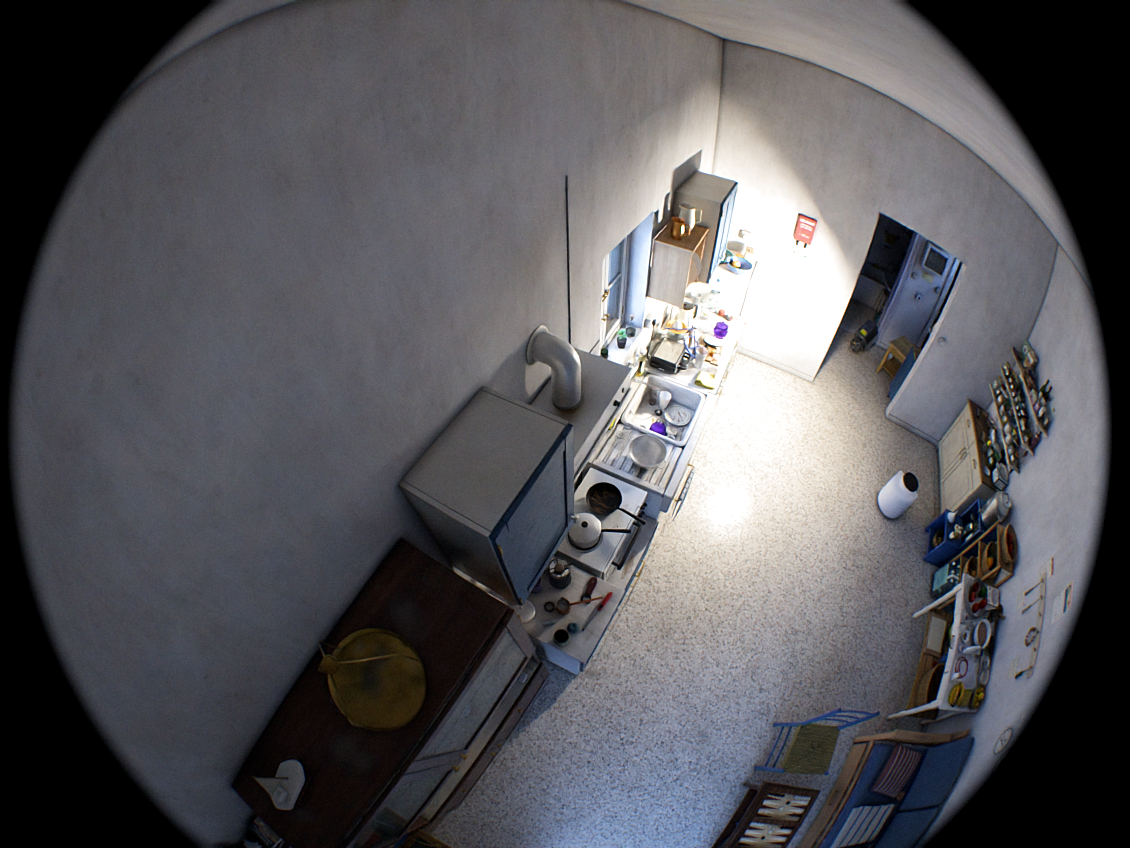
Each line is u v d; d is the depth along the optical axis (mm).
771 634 2677
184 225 377
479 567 1380
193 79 215
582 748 2281
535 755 2255
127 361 364
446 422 1261
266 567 772
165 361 438
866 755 1673
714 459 3662
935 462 3466
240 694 719
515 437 1238
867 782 1440
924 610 2357
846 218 2786
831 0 250
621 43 1126
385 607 1101
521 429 1255
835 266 3178
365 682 955
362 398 910
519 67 822
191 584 570
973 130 565
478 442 1231
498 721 1846
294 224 572
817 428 3829
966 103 306
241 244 495
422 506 1176
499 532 1061
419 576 1164
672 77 1655
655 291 2648
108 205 210
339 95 495
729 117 2714
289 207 545
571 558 2263
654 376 3073
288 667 898
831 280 3301
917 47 208
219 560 638
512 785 2108
